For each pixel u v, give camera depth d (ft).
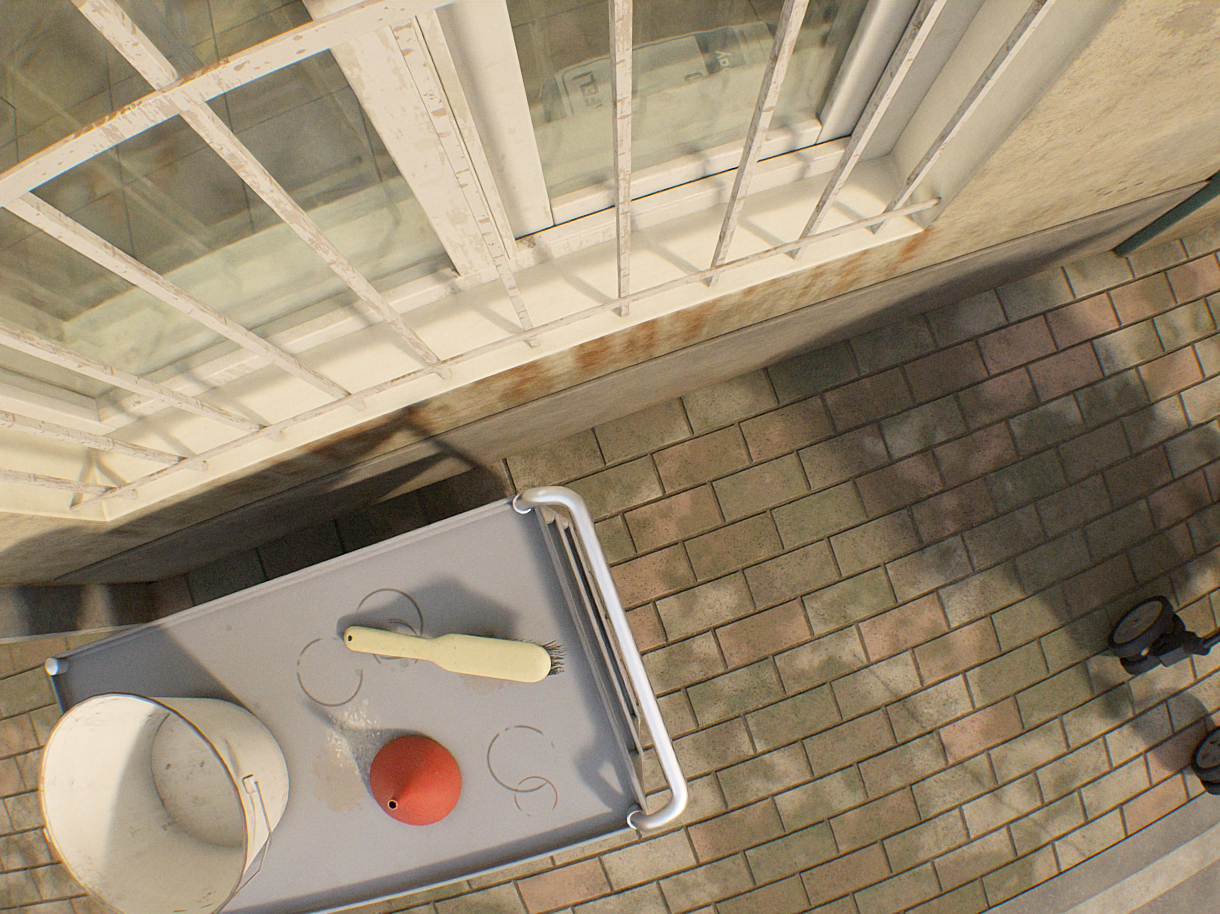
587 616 4.969
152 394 2.943
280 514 5.652
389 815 3.708
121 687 3.810
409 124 2.640
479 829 3.741
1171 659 5.639
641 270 4.335
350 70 2.237
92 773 3.301
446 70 2.419
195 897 3.167
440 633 3.835
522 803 3.754
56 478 3.493
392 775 3.590
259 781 3.304
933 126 3.794
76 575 5.082
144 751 3.683
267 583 3.790
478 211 2.555
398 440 4.938
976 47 3.152
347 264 2.604
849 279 4.888
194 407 3.266
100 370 2.563
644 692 3.519
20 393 3.401
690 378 6.108
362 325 4.262
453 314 4.319
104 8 1.164
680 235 4.352
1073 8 2.458
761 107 2.503
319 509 6.008
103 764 3.379
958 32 3.158
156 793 3.707
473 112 2.860
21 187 1.474
